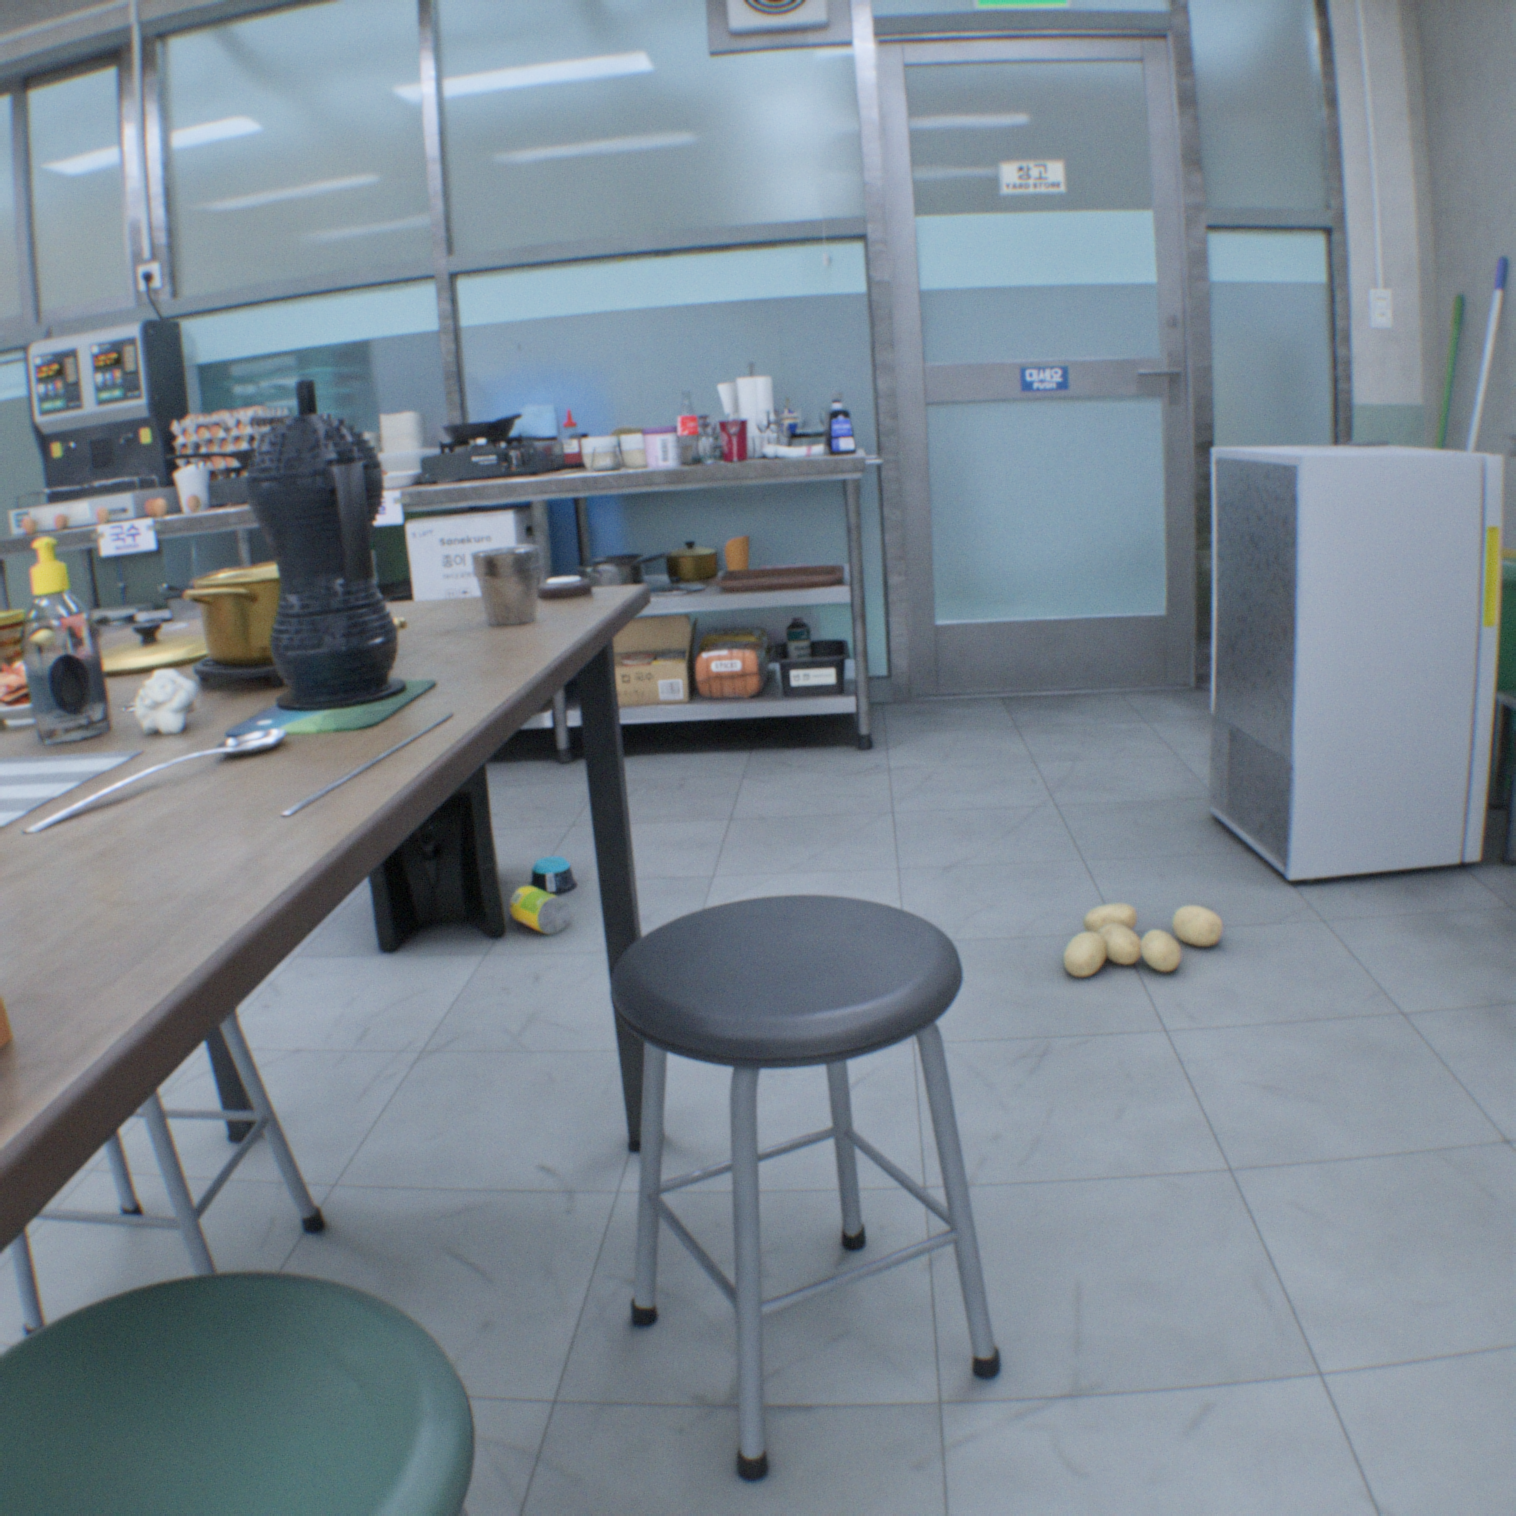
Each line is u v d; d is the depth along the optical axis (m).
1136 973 2.159
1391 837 2.445
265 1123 1.494
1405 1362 1.173
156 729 0.953
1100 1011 2.035
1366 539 2.285
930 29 3.703
